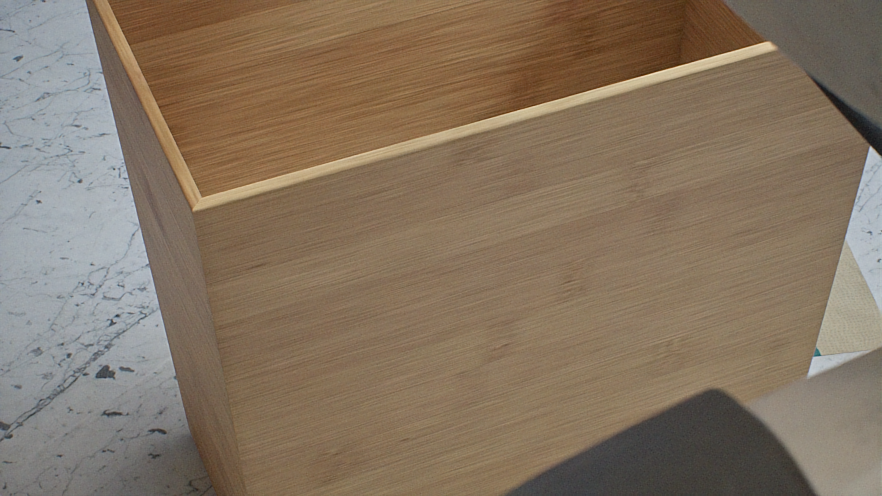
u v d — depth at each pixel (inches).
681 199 32.00
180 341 35.75
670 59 38.83
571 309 32.90
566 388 34.49
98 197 46.09
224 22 33.94
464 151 29.04
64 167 46.96
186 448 39.97
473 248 30.72
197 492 39.06
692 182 31.80
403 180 28.94
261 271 29.09
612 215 31.56
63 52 50.56
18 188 46.39
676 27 38.35
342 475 33.60
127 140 33.40
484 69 37.03
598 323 33.50
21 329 42.71
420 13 35.56
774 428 6.65
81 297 43.46
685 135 30.88
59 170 46.88
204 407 35.30
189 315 32.63
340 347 31.11
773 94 31.05
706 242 33.12
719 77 30.22
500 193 30.05
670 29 38.32
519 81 37.58
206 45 34.09
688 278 33.64
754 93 30.84
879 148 12.37
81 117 48.45
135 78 29.98
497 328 32.44
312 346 30.81
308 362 31.05
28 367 41.81
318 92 35.76
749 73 30.44
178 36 33.74
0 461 39.77
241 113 35.35
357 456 33.38
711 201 32.37
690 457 6.43
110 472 39.50
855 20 6.78
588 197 30.98
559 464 7.09
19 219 45.53
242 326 29.79
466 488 35.45
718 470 6.27
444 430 33.89
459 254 30.68
